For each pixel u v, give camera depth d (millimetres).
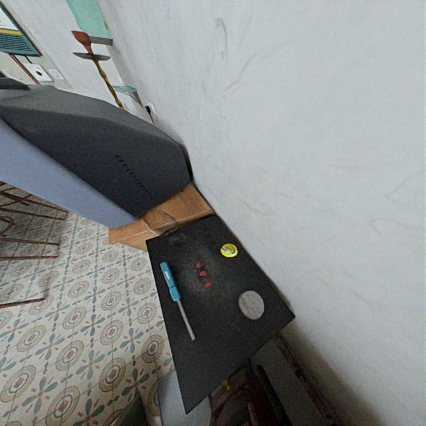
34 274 863
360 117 94
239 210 366
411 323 128
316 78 104
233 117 209
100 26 764
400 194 95
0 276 847
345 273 166
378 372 198
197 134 369
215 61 186
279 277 346
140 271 903
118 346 647
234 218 435
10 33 1111
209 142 327
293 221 202
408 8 64
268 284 384
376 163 98
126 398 543
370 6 72
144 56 447
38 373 579
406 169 87
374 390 227
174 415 518
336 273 178
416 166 83
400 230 104
